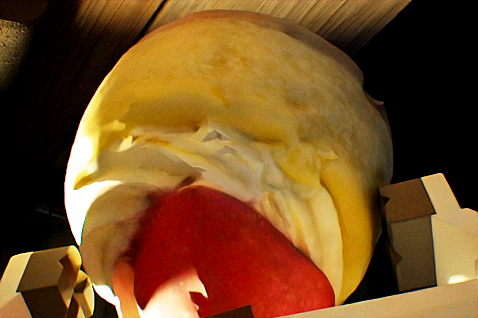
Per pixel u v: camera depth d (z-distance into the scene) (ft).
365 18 1.802
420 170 3.907
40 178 2.749
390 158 0.560
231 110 0.464
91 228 0.486
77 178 0.508
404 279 0.476
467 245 0.428
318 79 0.511
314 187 0.462
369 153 0.511
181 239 0.435
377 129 0.536
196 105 0.466
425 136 4.293
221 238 0.426
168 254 0.443
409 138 4.082
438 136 4.391
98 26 1.794
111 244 0.499
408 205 0.468
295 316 0.356
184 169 0.447
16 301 0.472
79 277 0.532
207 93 0.467
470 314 0.324
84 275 0.539
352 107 0.520
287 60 0.509
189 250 0.434
